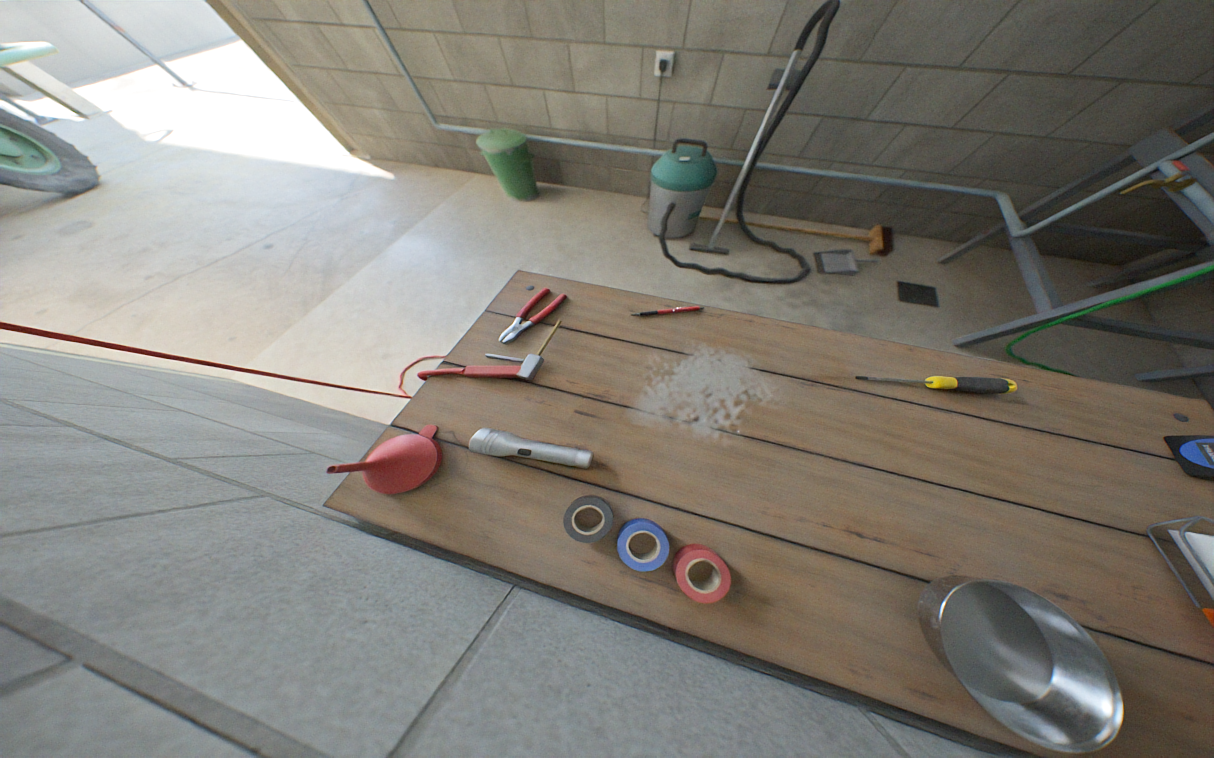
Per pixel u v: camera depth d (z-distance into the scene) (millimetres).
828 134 1363
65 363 764
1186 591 291
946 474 348
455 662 200
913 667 265
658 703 211
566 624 269
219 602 198
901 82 1139
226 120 2646
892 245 1614
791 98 1071
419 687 177
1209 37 881
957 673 237
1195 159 858
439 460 356
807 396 400
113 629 164
